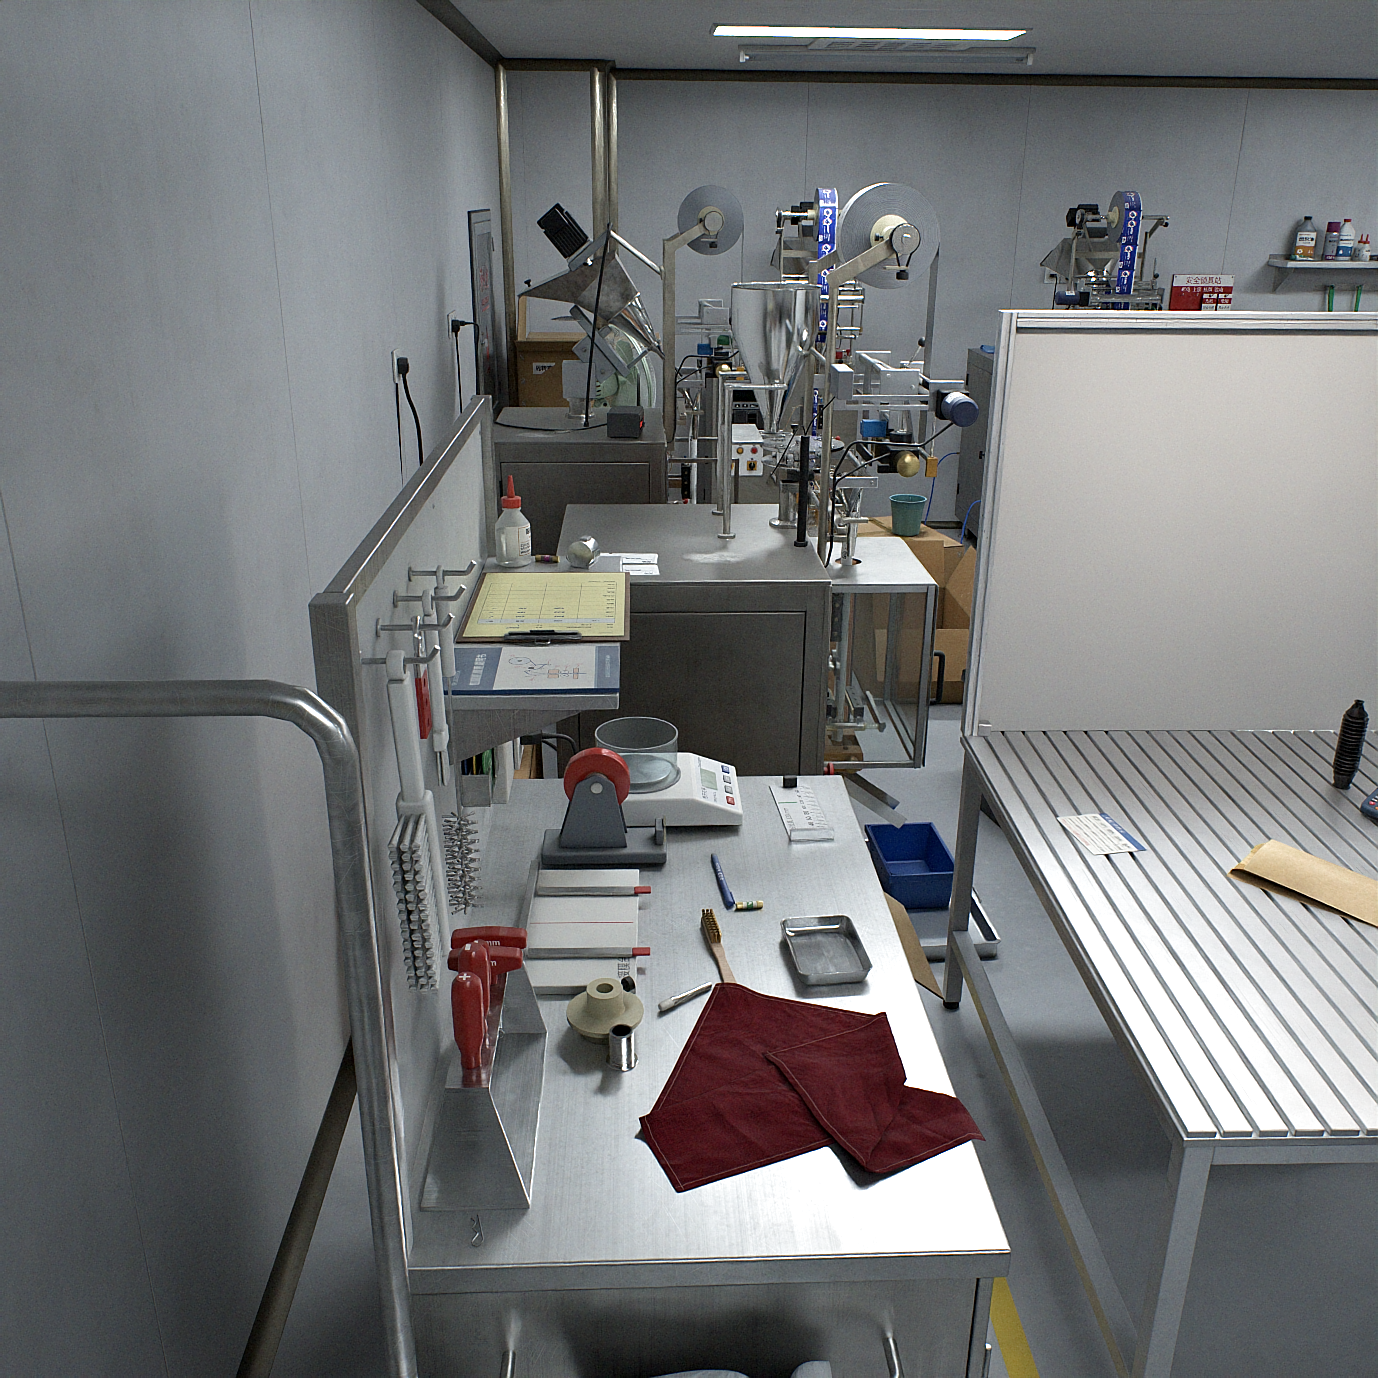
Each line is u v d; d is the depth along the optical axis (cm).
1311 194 690.0
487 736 151.3
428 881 114.6
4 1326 130.8
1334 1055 178.0
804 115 664.3
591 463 428.1
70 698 83.4
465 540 178.5
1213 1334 218.9
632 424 428.7
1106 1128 267.0
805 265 613.5
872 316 702.5
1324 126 677.9
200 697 83.8
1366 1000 190.3
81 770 149.9
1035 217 687.7
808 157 671.7
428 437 403.2
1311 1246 237.5
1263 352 256.3
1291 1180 253.4
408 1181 130.8
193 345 189.2
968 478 694.9
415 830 114.7
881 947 174.0
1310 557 272.1
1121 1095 276.9
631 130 663.1
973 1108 272.5
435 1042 148.8
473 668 154.9
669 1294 124.8
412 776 113.4
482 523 198.4
